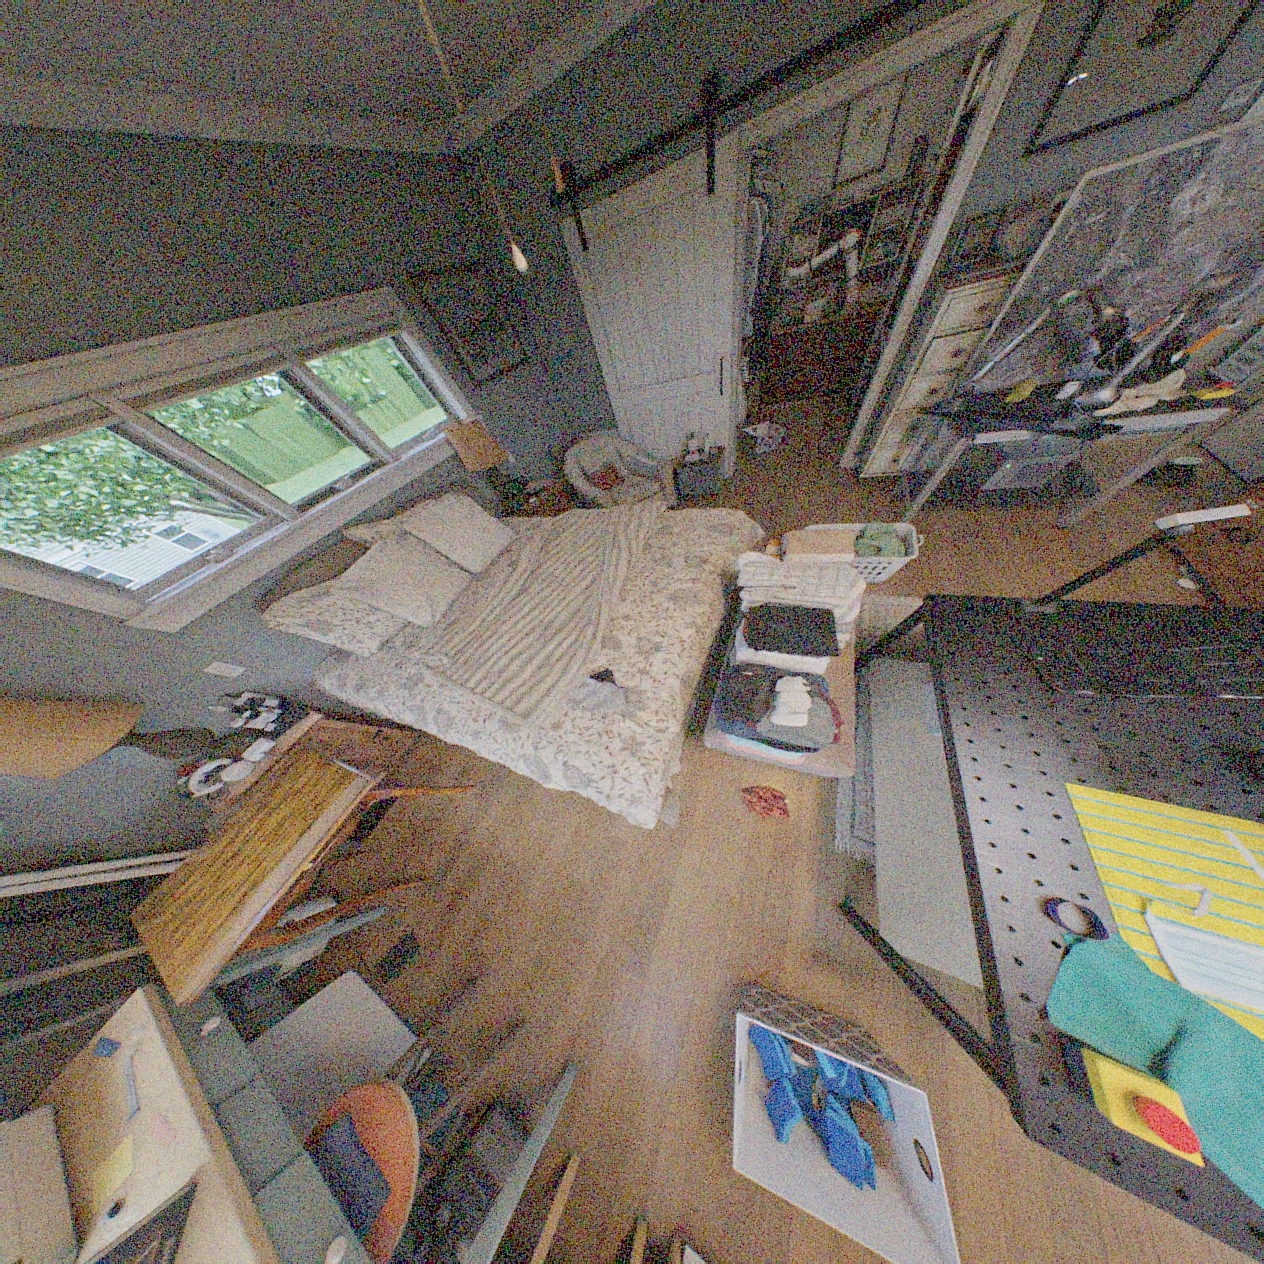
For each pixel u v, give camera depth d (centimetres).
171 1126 64.2
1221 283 93.5
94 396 105.4
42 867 103.8
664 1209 80.3
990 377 166.7
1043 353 153.9
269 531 155.2
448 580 169.4
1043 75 120.5
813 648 88.0
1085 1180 70.4
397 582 150.6
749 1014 85.3
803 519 245.9
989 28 116.1
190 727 140.9
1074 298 122.5
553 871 134.5
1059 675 72.0
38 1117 68.8
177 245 111.8
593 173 168.8
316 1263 53.3
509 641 139.5
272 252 130.3
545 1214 83.9
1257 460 168.4
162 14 84.6
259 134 120.6
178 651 133.0
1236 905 47.1
